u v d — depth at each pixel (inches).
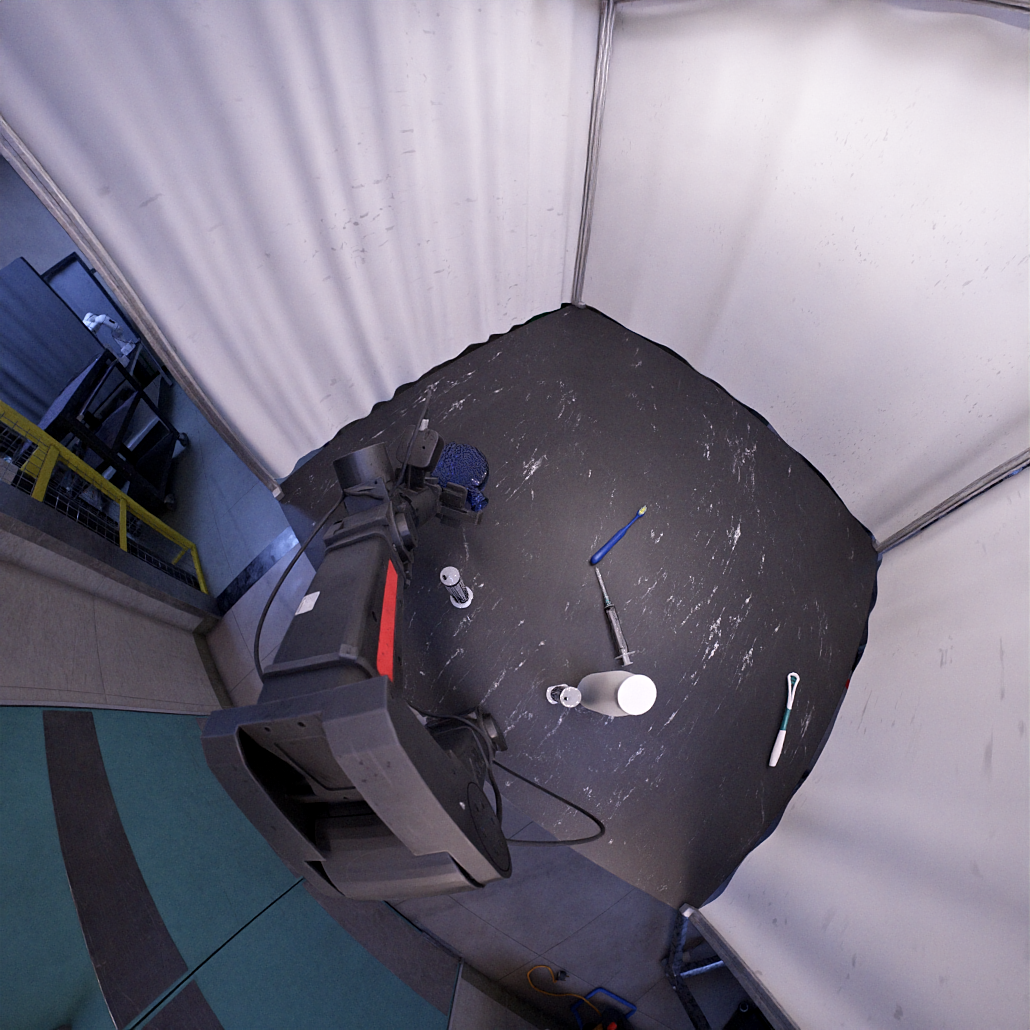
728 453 25.95
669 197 18.31
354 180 11.48
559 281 31.79
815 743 14.53
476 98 10.15
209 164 5.27
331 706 3.22
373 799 2.87
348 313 19.44
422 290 22.53
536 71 9.36
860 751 10.55
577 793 15.14
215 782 22.99
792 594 20.18
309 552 21.69
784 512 23.40
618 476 24.56
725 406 28.70
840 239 10.33
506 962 20.89
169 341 10.26
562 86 10.83
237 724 2.90
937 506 13.37
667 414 27.66
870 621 18.08
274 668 4.12
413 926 23.81
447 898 27.89
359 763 2.87
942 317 7.30
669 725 16.81
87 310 36.37
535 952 22.08
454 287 24.74
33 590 11.11
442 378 29.28
